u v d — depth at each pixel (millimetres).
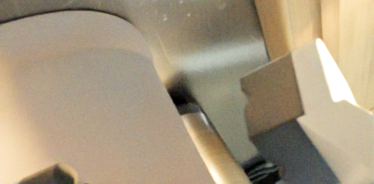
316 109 91
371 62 532
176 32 401
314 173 101
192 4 384
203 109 534
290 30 383
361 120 84
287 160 99
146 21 371
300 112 93
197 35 420
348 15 414
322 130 87
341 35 437
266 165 813
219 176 452
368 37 474
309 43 102
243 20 438
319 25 405
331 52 455
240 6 419
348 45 463
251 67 516
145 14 364
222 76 499
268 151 97
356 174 87
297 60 101
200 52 443
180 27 399
